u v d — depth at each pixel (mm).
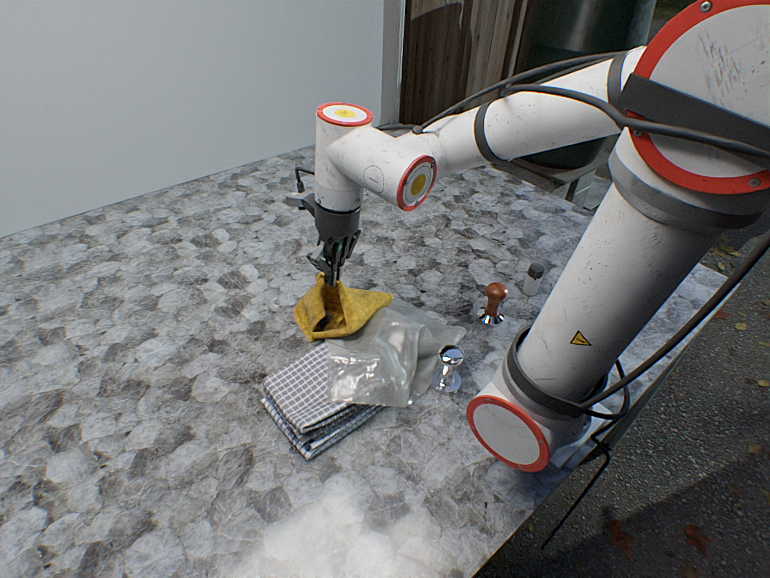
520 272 1079
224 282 1023
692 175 283
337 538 618
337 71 1511
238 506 647
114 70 1103
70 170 1157
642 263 349
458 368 851
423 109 2291
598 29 1885
